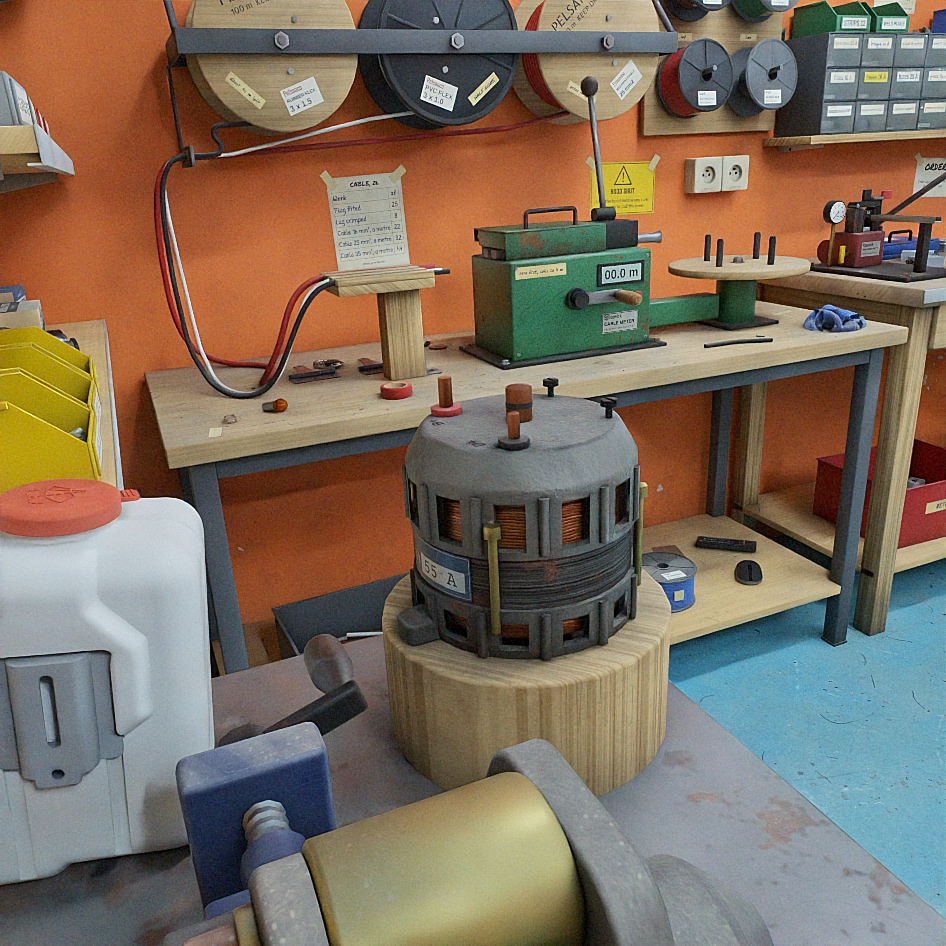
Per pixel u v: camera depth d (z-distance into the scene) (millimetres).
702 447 2442
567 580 421
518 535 413
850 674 1969
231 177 1712
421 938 195
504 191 1955
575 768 434
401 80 1608
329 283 1448
